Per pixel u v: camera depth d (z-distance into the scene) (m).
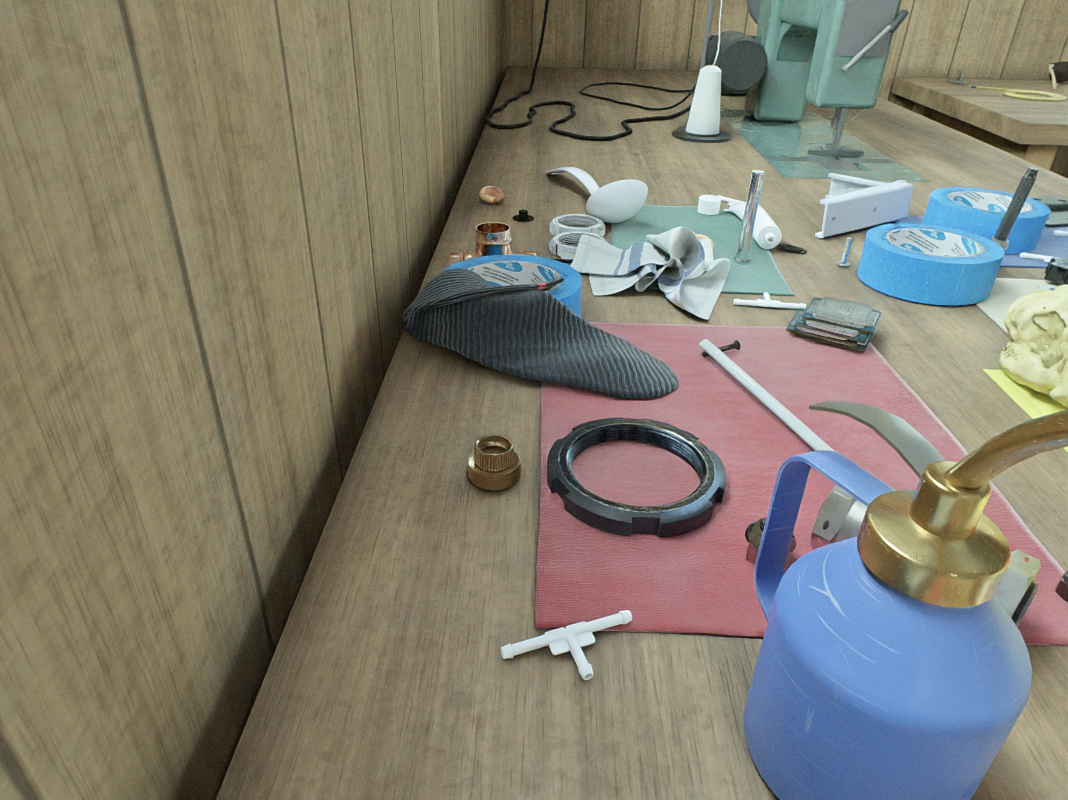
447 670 0.306
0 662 0.179
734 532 0.382
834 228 0.790
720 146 1.175
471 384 0.509
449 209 0.993
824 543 0.351
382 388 0.502
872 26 0.998
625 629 0.324
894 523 0.219
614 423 0.445
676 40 1.944
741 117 1.396
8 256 0.177
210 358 0.287
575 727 0.284
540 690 0.298
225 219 0.297
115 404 0.224
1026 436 0.184
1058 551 0.376
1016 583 0.300
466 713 0.288
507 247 0.632
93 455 0.213
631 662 0.311
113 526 0.225
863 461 0.438
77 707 0.210
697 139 1.195
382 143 0.575
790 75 1.313
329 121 0.434
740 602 0.339
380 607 0.334
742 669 0.309
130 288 0.230
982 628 0.215
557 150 1.127
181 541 0.268
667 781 0.266
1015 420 0.483
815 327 0.567
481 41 1.377
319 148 0.416
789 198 0.925
